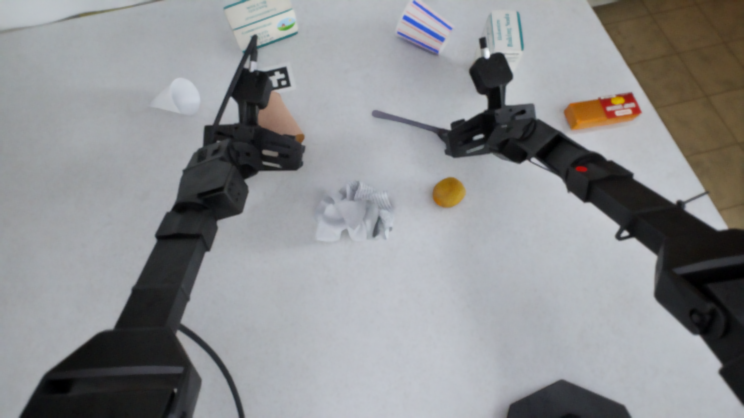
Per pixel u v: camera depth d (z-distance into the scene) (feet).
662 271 0.867
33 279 2.093
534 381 1.871
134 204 2.236
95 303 2.041
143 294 1.062
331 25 2.681
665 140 2.318
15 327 2.006
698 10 5.887
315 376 1.897
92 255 2.134
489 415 1.824
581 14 2.674
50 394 0.892
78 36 2.688
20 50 2.654
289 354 1.935
